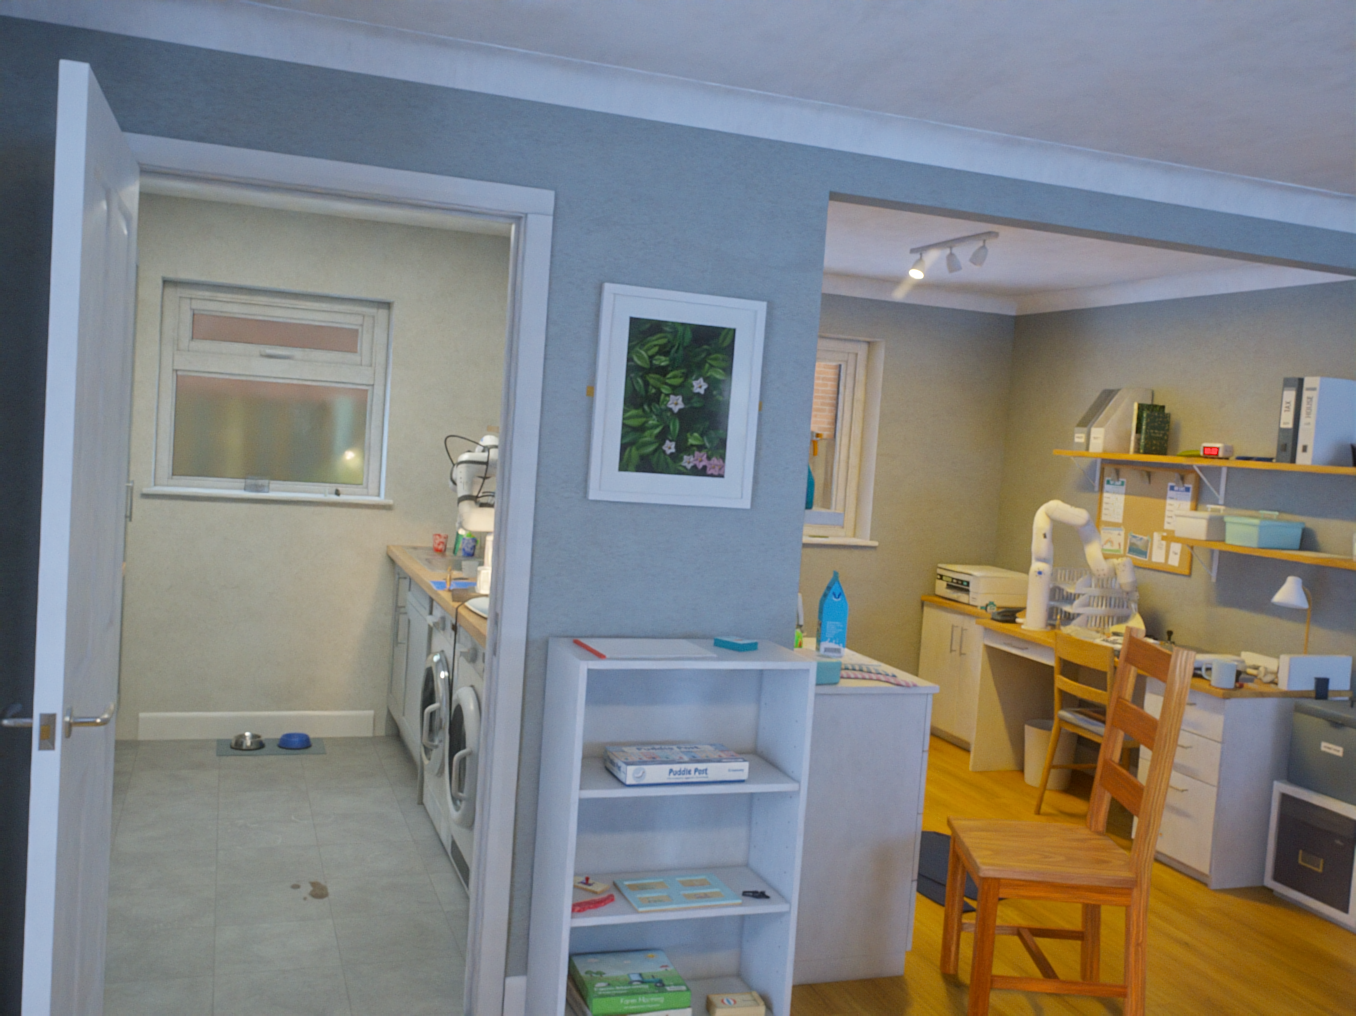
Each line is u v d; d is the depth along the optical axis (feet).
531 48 9.566
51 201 8.868
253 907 12.533
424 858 14.256
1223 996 12.063
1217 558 17.877
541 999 9.995
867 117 10.752
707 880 10.523
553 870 9.830
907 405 22.184
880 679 11.881
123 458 8.895
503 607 10.182
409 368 19.196
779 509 10.987
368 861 14.035
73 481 6.426
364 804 16.048
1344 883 14.047
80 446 6.624
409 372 19.201
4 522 8.935
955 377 22.468
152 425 18.032
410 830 15.176
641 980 10.083
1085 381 20.842
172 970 11.034
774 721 10.631
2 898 9.132
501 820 10.301
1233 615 17.570
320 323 19.320
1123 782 11.421
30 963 6.483
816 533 22.403
